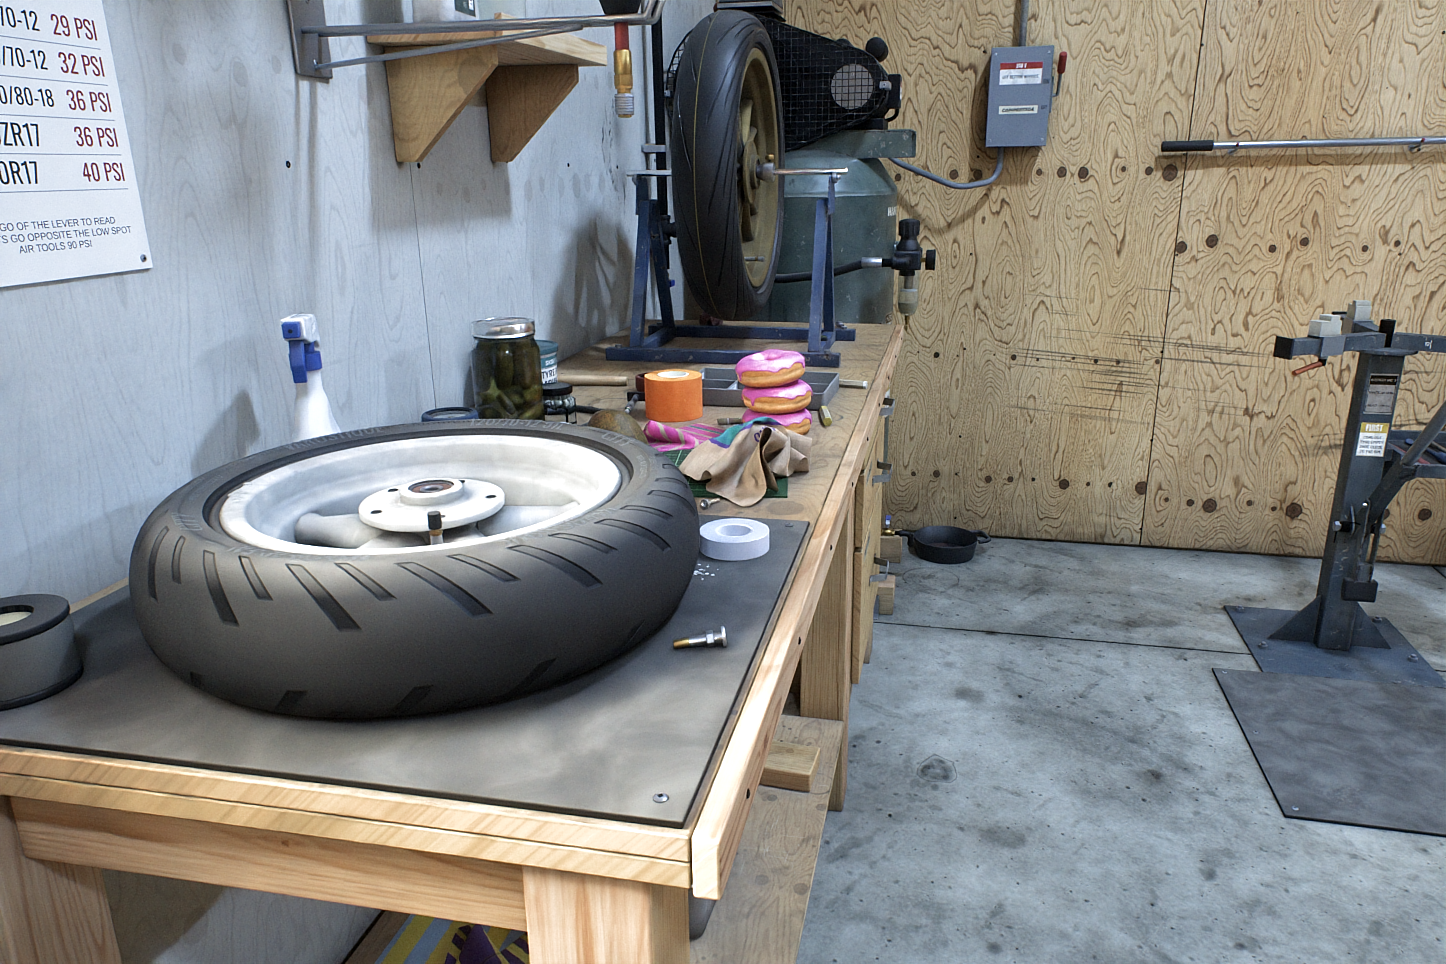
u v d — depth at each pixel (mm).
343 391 1336
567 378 1817
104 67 942
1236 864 1882
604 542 751
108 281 961
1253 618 2854
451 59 1371
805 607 923
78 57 914
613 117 2306
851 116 2644
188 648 704
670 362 2028
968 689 2504
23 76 863
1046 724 2347
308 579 680
